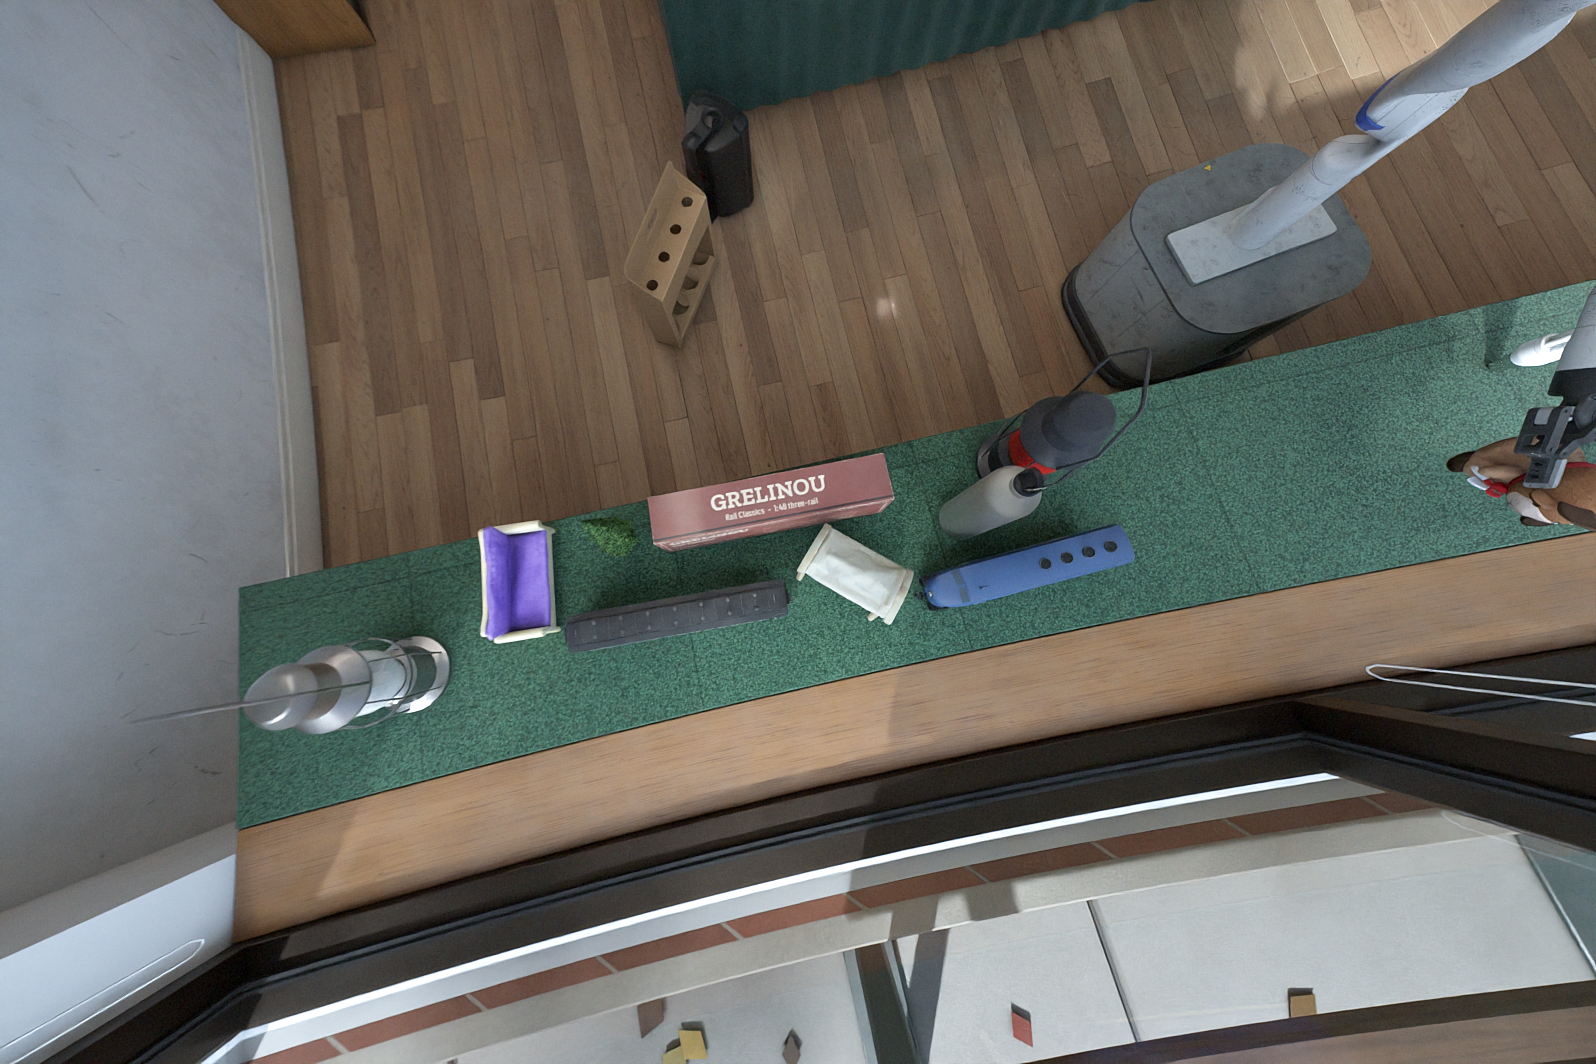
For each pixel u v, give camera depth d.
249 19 1.753
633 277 1.353
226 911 0.823
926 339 1.591
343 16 1.777
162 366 1.267
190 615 1.197
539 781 0.844
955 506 0.817
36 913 0.811
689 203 1.480
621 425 1.573
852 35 1.595
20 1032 0.633
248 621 0.911
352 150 1.782
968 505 0.761
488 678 0.878
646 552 0.909
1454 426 0.902
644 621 0.795
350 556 1.522
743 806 0.825
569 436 1.571
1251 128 1.677
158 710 1.111
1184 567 0.873
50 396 1.073
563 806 0.836
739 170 1.542
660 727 0.852
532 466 1.557
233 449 1.370
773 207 1.697
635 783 0.838
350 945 0.795
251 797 0.857
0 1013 0.623
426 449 1.578
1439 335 0.932
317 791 0.855
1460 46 0.818
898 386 1.565
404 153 1.775
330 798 0.852
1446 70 0.845
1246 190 1.307
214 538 1.277
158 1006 0.705
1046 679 0.846
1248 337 1.396
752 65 1.601
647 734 0.851
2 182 1.100
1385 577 0.861
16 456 1.009
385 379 1.625
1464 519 0.874
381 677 0.798
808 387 1.575
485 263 1.692
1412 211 1.604
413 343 1.646
